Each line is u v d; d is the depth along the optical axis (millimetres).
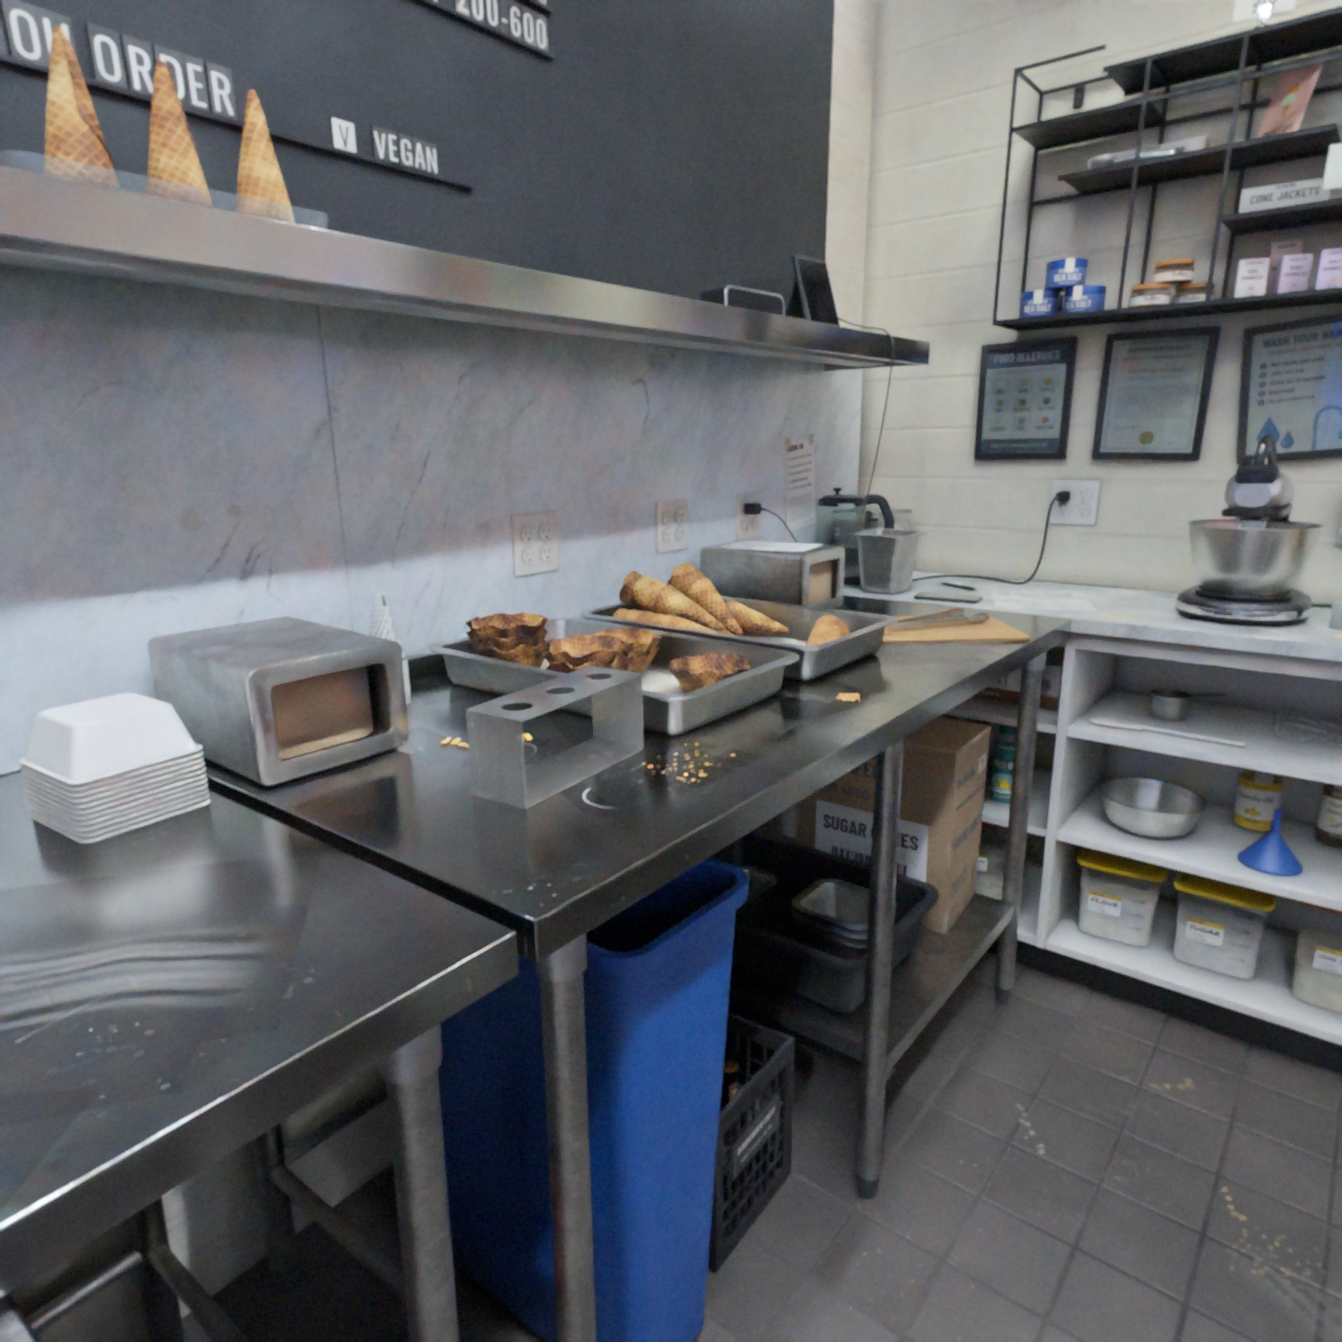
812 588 2009
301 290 1112
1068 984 2216
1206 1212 1580
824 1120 1785
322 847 889
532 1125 1214
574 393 1736
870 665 1570
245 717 1018
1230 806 2256
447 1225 769
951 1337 1364
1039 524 2427
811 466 2474
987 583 2419
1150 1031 2044
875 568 2254
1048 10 2185
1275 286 1914
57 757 917
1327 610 2001
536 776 1065
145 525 1176
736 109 2017
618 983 1035
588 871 833
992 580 2467
